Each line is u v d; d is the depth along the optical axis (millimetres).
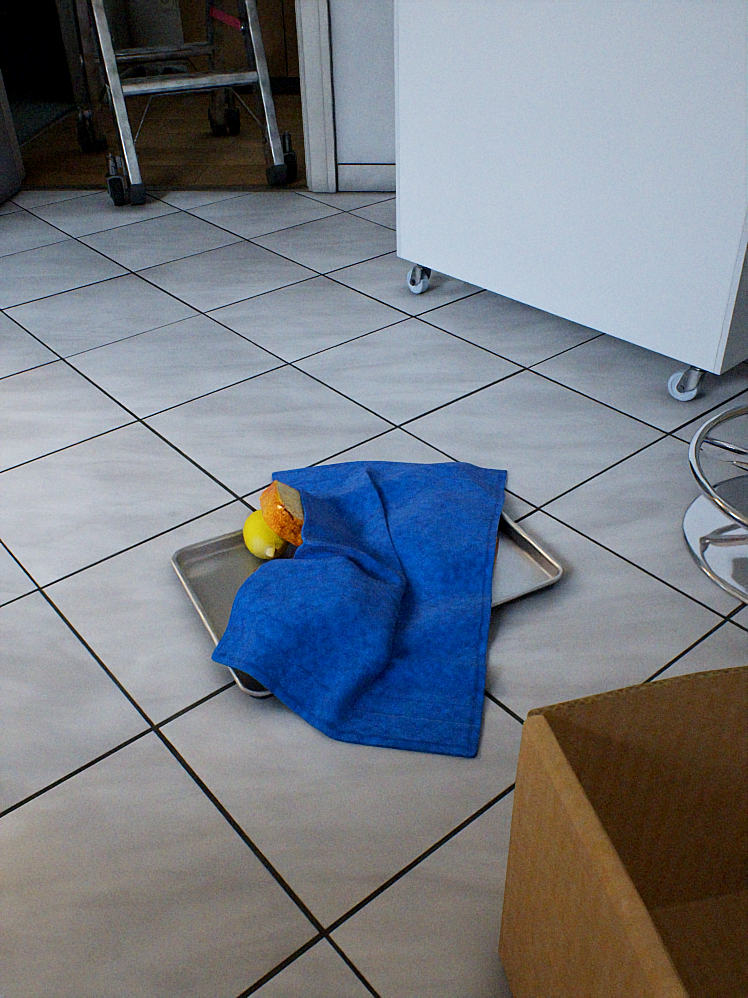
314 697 1024
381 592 1102
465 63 1594
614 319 1577
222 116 3038
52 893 850
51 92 3722
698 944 789
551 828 589
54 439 1510
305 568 1105
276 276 2063
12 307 1956
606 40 1381
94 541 1284
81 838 897
